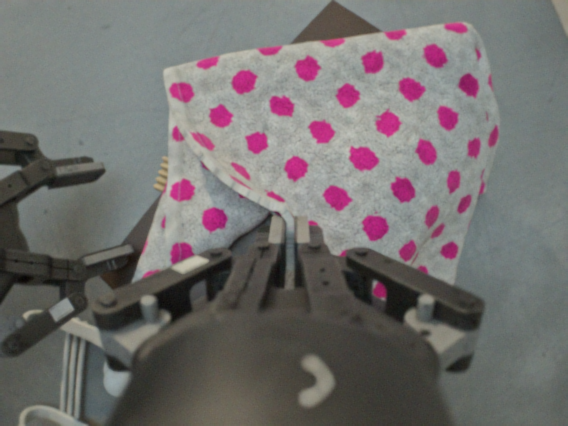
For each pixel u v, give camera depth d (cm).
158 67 30.8
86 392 31.7
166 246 24.6
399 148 24.5
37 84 30.5
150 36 30.6
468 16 31.2
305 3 30.8
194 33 30.7
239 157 25.6
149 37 30.6
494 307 32.3
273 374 5.5
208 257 15.3
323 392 5.2
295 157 25.7
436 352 9.9
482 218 31.9
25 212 30.9
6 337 17.6
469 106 25.0
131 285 13.2
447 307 11.7
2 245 19.1
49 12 30.2
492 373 32.5
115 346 11.7
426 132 24.8
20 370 31.5
